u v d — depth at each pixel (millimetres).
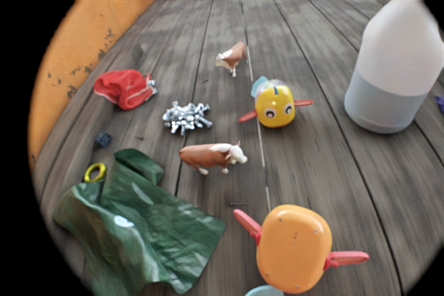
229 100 535
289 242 223
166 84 628
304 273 210
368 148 386
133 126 523
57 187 365
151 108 561
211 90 574
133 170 377
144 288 280
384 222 297
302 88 526
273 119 420
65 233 343
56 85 617
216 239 317
